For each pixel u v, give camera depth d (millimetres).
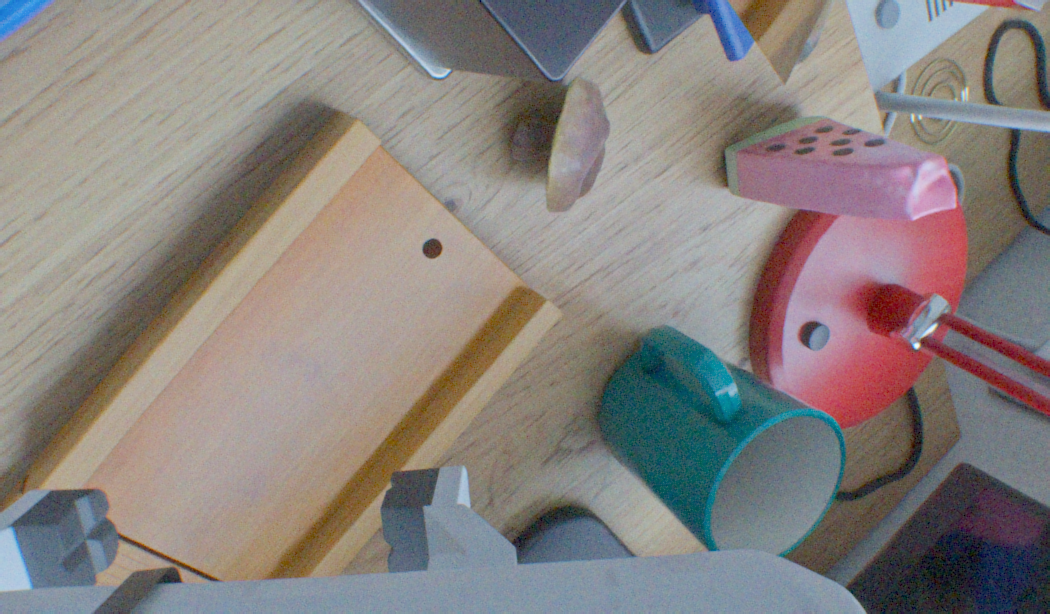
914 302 403
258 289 270
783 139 351
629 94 330
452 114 297
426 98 290
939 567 334
